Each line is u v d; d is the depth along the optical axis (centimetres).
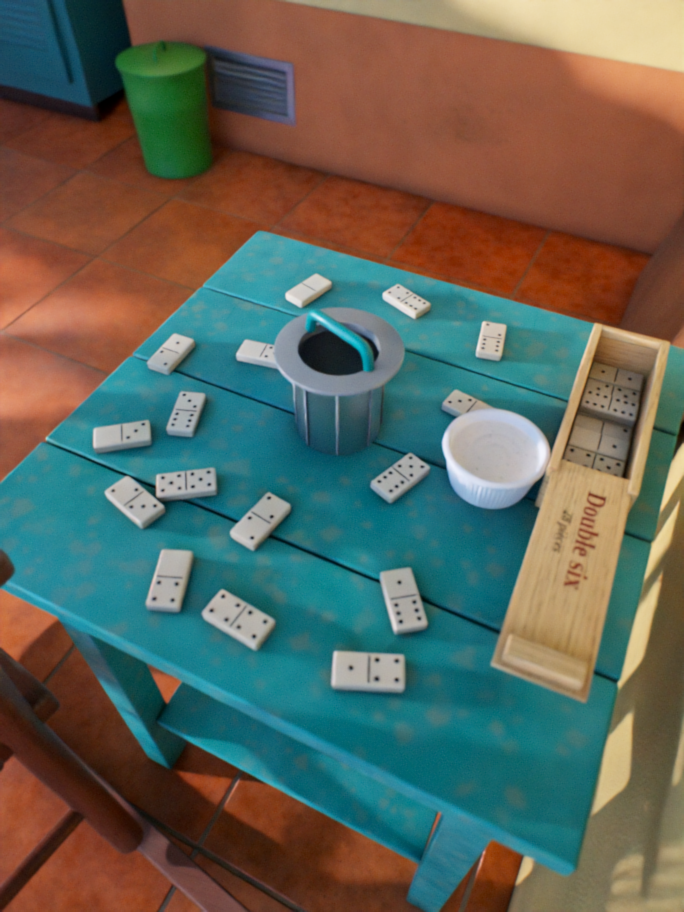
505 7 154.7
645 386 63.4
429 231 184.1
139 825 83.3
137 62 182.7
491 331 69.0
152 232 183.5
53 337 155.9
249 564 52.6
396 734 44.4
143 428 60.4
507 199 184.9
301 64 185.4
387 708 45.5
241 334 70.0
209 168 206.1
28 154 211.3
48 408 141.4
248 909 77.5
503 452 55.5
